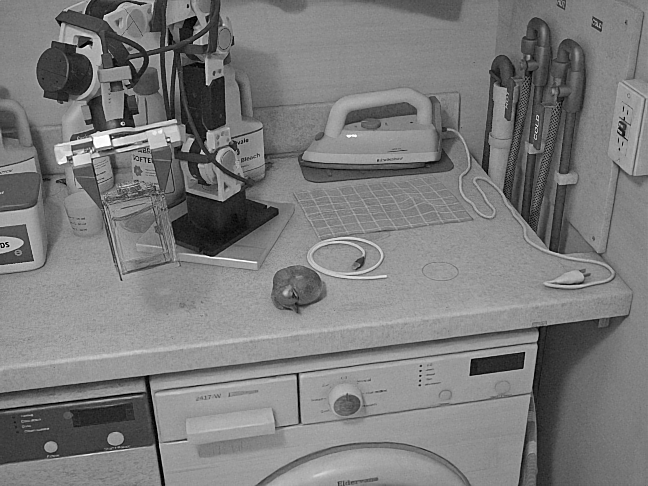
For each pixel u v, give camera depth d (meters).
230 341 1.205
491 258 1.385
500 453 1.446
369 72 1.730
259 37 1.655
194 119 1.344
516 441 1.438
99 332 1.226
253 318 1.250
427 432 1.391
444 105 1.775
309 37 1.673
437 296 1.291
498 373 1.350
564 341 1.567
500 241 1.432
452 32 1.720
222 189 1.384
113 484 1.327
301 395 1.302
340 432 1.357
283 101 1.728
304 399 1.305
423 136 1.654
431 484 1.387
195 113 1.339
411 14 1.686
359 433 1.365
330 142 1.663
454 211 1.526
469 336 1.319
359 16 1.670
